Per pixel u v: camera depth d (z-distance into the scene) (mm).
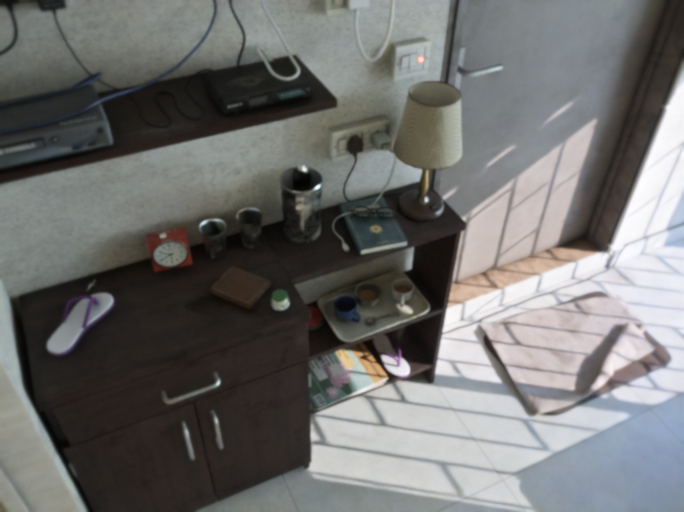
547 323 2438
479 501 1935
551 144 2219
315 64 1502
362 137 1656
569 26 1915
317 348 1868
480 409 2172
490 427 2122
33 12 1177
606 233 2582
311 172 1646
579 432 2114
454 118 1564
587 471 2013
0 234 1420
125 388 1398
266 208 1706
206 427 1613
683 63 2070
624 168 2401
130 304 1518
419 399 2197
